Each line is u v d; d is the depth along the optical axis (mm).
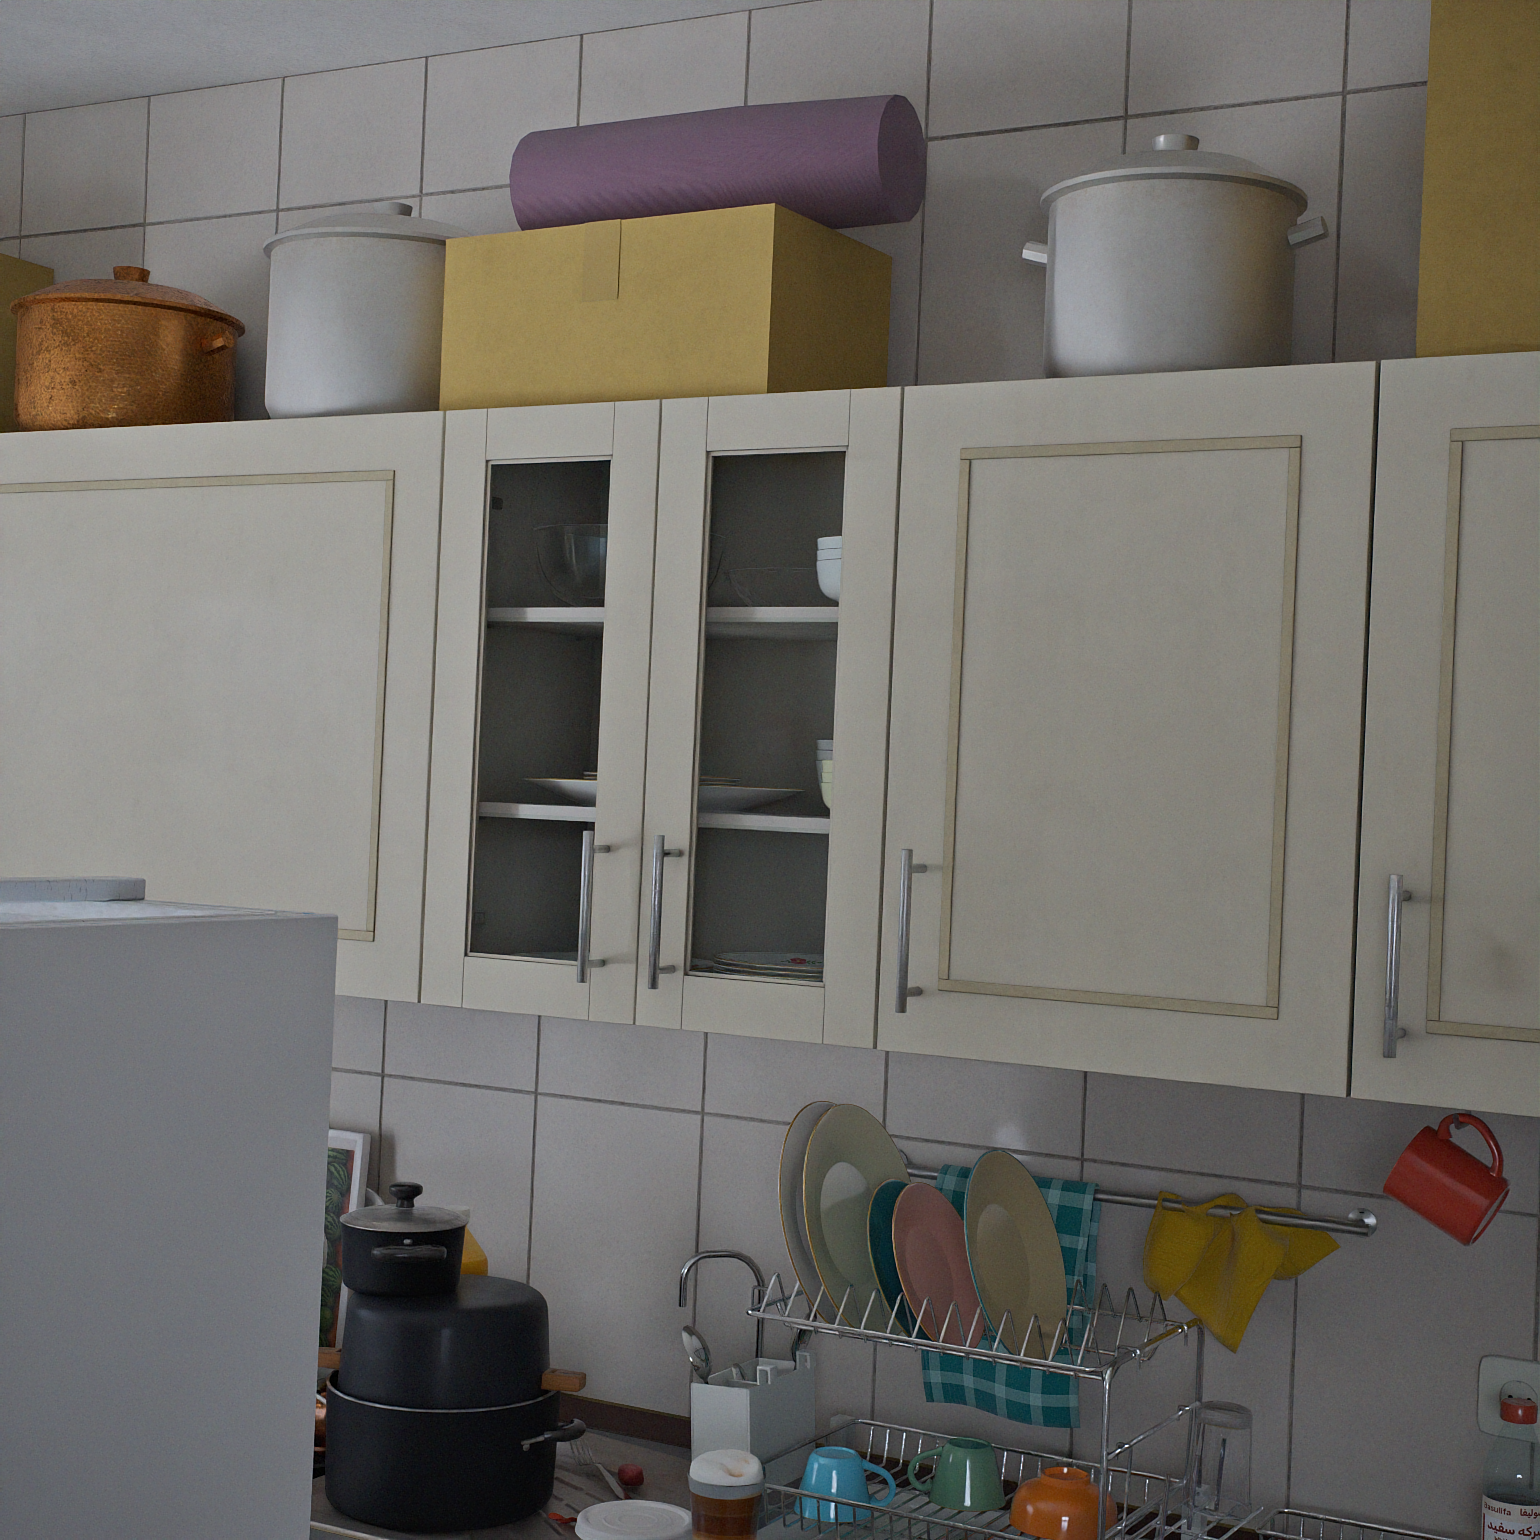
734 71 2973
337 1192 3200
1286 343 2438
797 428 2534
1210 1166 2628
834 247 2690
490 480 2738
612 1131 3017
